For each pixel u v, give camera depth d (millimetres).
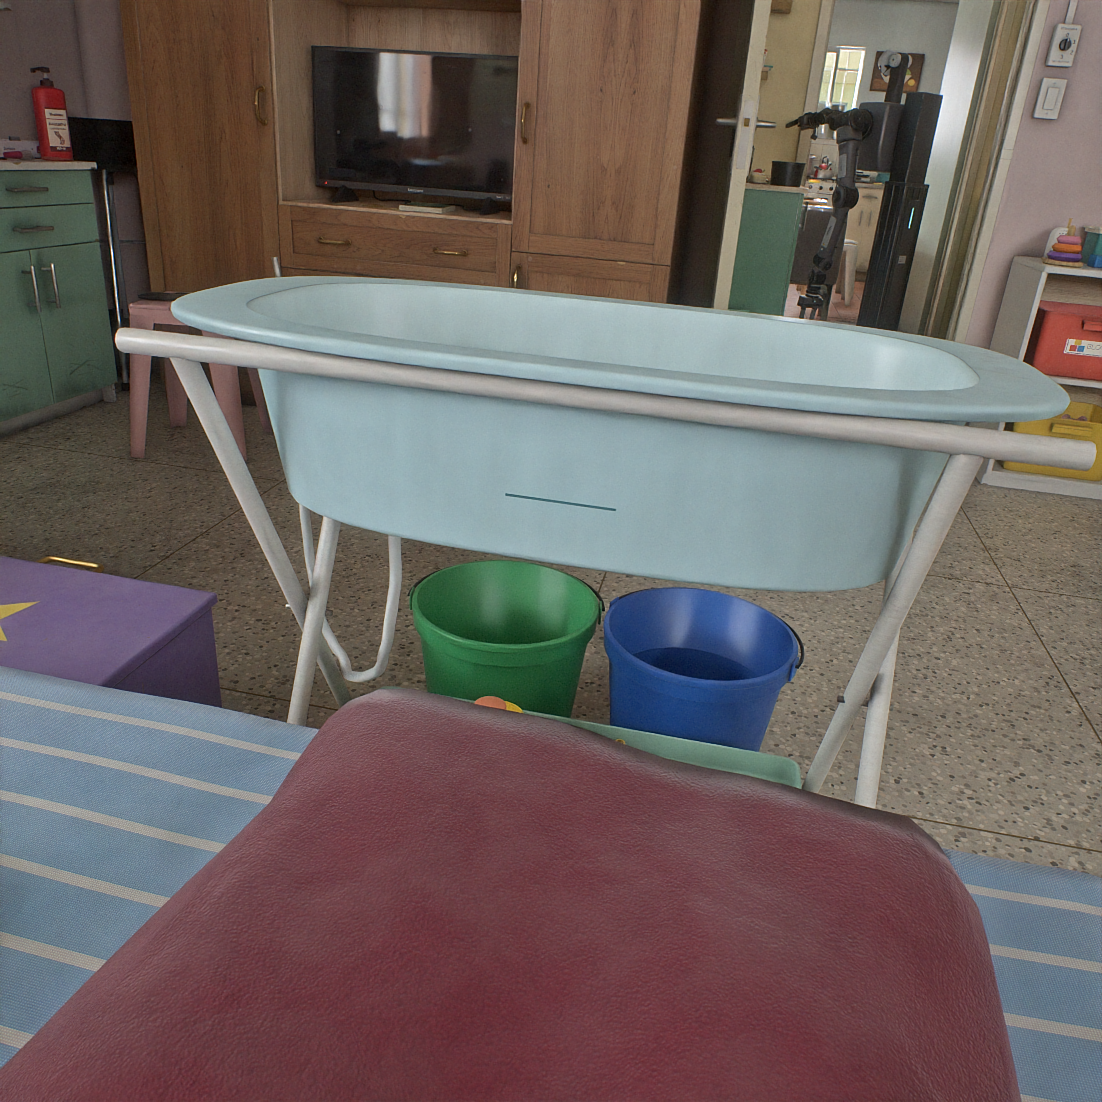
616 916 404
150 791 603
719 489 740
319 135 2960
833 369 965
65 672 1039
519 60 2553
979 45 4813
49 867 535
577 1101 326
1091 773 1529
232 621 1802
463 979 366
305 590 1946
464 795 462
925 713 1667
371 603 1913
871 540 770
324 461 830
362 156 2958
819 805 478
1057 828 1390
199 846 561
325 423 807
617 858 438
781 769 1190
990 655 1891
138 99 2808
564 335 1032
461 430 763
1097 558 2441
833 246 3870
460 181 2925
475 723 522
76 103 3388
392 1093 319
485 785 471
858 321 4020
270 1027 334
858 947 391
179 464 2615
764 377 996
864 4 8038
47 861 540
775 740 1556
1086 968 518
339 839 430
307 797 461
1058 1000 497
